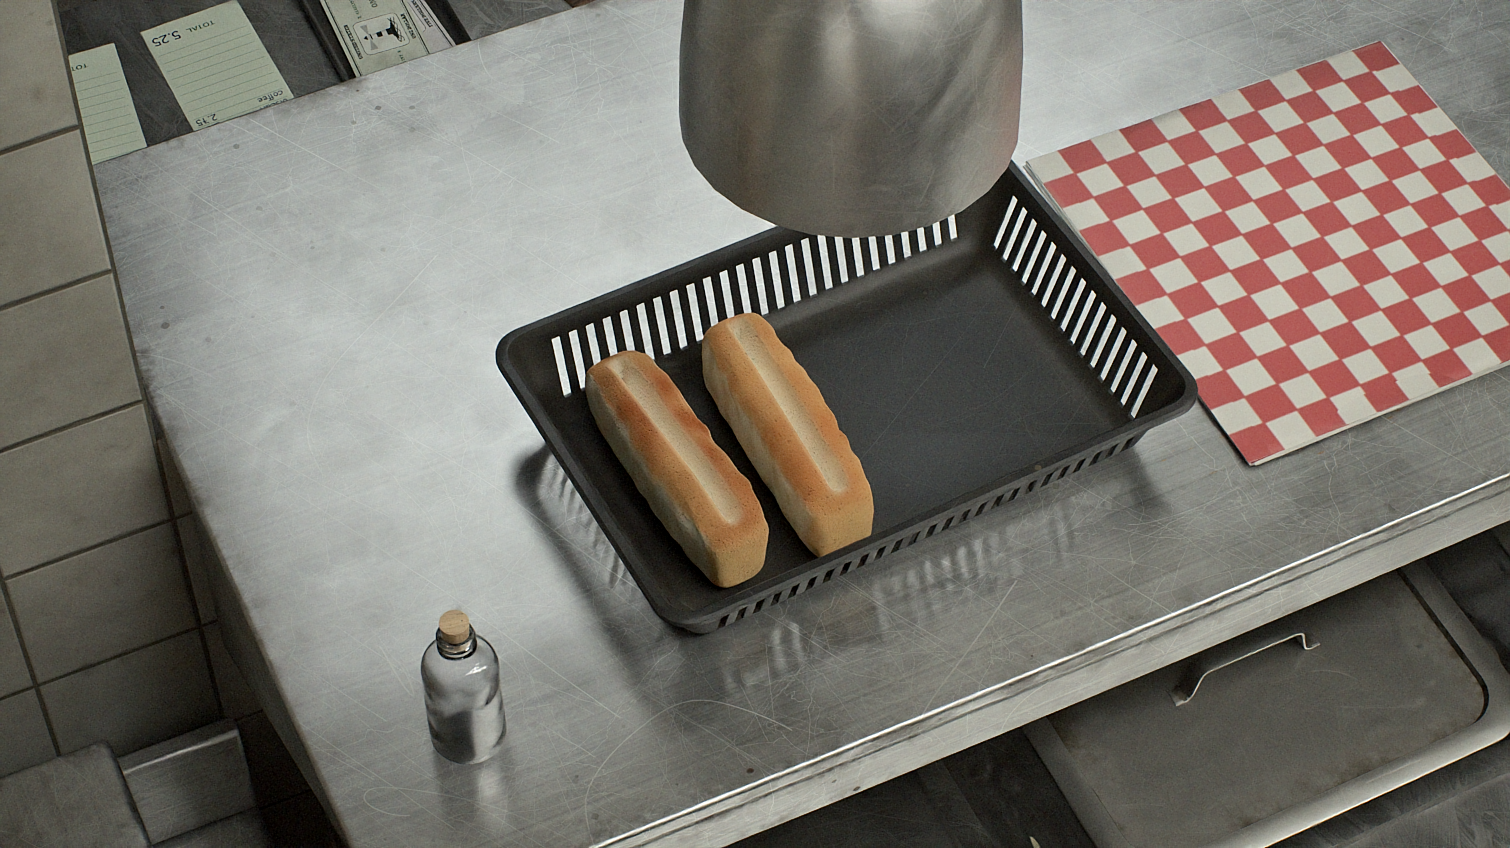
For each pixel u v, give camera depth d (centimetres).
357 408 167.1
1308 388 167.4
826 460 158.0
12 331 156.1
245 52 240.3
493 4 244.0
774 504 162.3
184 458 164.7
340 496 163.0
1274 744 196.7
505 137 181.0
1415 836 191.9
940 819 193.1
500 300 172.3
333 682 154.9
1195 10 188.4
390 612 157.9
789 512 159.0
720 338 162.9
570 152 180.1
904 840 192.1
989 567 159.8
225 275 173.7
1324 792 193.7
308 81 238.2
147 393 167.9
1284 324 170.5
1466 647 201.2
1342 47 186.3
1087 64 185.1
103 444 165.6
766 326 163.5
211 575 174.4
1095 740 197.1
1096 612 157.8
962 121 130.6
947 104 129.4
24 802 170.4
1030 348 169.6
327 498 162.9
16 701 178.4
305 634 156.9
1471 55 185.9
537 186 178.3
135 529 172.0
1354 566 162.9
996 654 156.1
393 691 154.6
